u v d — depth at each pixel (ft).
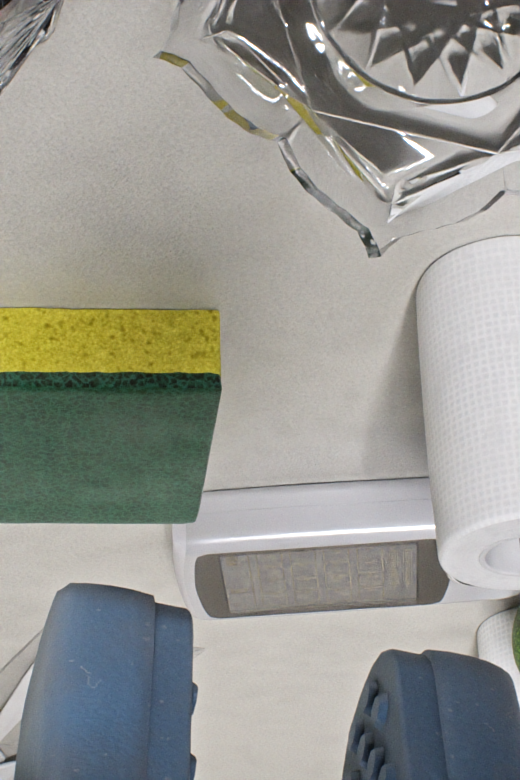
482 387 1.624
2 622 2.330
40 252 1.675
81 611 0.547
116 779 0.495
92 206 1.621
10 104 1.504
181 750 0.511
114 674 0.526
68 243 1.665
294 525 2.027
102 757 0.501
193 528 2.035
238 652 2.440
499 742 0.543
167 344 1.742
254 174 1.593
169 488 1.881
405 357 1.849
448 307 1.674
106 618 0.545
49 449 1.804
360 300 1.761
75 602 0.551
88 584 0.561
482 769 0.531
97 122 1.527
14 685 2.499
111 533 2.141
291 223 1.654
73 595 0.554
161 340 1.744
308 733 2.693
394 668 0.562
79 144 1.550
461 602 2.339
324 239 1.676
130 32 1.439
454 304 1.671
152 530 2.139
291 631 2.391
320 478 2.052
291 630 2.389
